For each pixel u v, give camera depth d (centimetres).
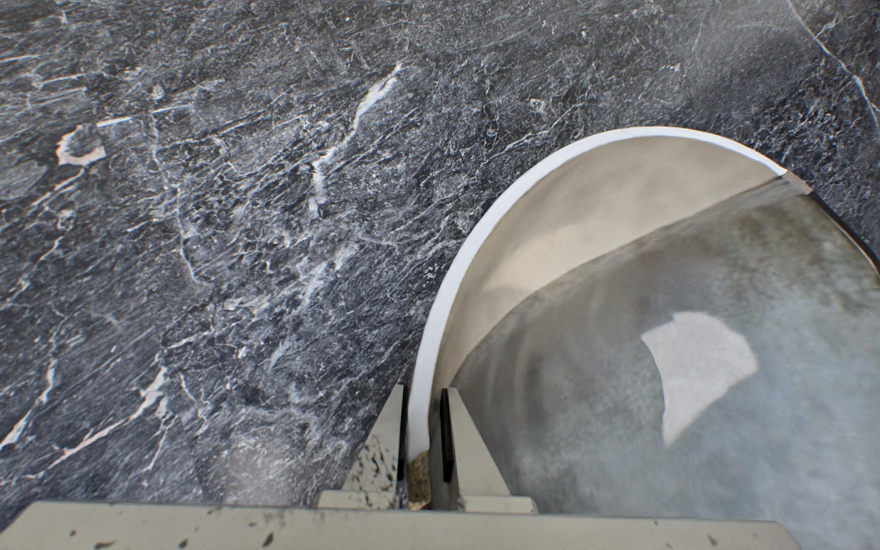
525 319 21.3
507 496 9.2
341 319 20.8
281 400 19.3
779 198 19.1
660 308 23.5
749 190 19.4
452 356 15.8
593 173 17.6
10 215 18.6
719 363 22.9
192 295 19.5
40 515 6.0
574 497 20.0
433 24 26.4
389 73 24.8
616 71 28.9
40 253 18.5
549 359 21.9
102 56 21.2
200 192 20.7
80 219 19.2
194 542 5.9
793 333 21.1
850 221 30.6
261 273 20.5
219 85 22.2
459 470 10.1
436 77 25.5
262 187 21.5
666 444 22.0
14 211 18.7
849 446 19.2
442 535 6.4
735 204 20.1
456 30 26.7
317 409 19.6
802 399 20.8
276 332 20.0
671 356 23.2
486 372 19.2
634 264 23.0
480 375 18.6
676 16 31.7
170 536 5.9
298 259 21.0
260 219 21.1
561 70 27.8
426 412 11.9
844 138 32.7
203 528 6.1
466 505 8.8
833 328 19.9
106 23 21.7
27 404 17.2
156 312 19.0
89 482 17.0
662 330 23.4
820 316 20.2
